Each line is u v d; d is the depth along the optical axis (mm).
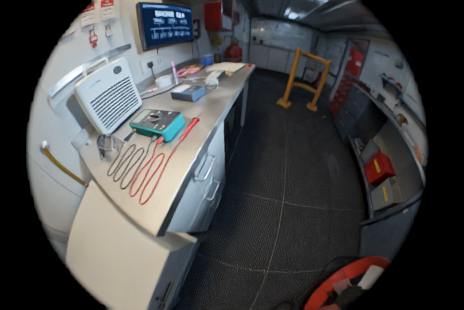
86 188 311
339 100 1529
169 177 220
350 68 1639
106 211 257
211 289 433
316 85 3094
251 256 621
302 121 1626
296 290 347
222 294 404
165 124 268
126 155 253
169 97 454
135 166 233
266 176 1057
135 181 208
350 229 578
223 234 742
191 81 577
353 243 463
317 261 488
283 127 1509
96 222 213
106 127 273
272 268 536
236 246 679
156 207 179
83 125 277
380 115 666
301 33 2036
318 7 539
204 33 907
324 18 792
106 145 278
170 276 223
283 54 2882
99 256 127
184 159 249
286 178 1035
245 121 1571
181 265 335
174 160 247
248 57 3519
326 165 1103
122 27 221
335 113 1688
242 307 306
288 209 844
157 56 548
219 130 451
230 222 804
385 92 539
